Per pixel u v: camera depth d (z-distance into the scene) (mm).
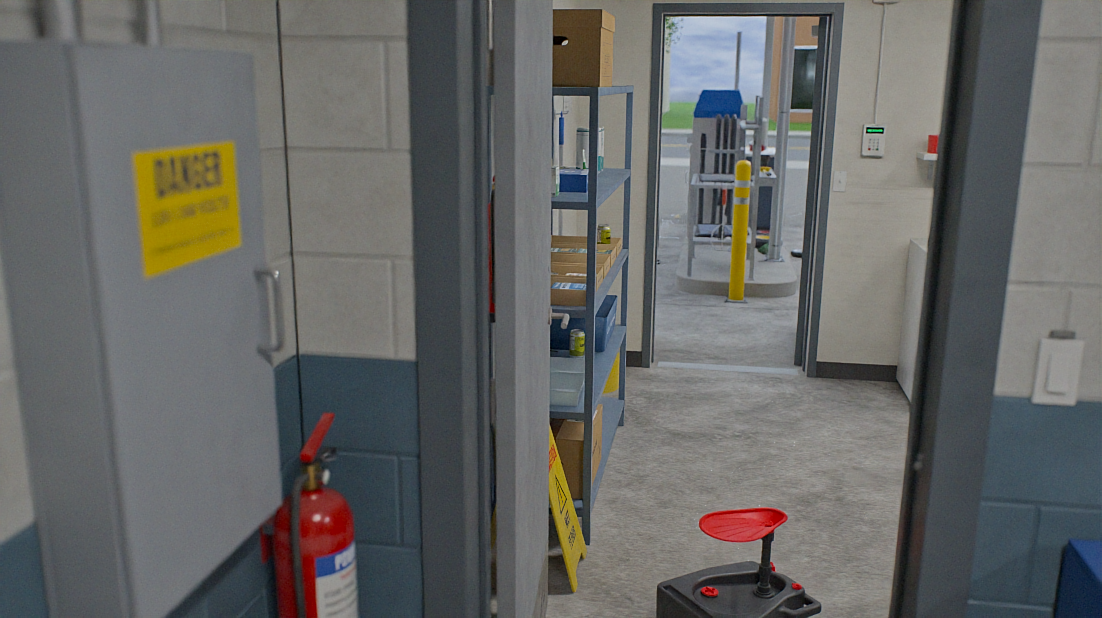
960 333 1641
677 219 11855
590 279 3282
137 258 1128
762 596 2922
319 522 1688
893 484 4085
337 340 1856
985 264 1607
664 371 5644
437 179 1733
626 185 4455
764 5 5119
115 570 1154
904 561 1877
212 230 1292
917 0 4998
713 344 6234
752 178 8124
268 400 1484
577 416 3410
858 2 5048
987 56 1531
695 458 4346
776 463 4298
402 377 1851
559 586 3236
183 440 1247
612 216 5539
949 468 1699
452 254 1762
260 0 1657
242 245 1378
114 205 1080
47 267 1071
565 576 3302
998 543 1729
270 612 1814
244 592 1706
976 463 1689
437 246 1763
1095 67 1520
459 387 1822
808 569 3365
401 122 1732
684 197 14106
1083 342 1616
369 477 1915
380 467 1905
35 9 1117
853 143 5219
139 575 1164
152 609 1195
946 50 5030
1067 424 1658
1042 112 1548
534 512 2556
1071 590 1656
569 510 3347
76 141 1034
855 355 5491
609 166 5474
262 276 1444
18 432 1124
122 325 1105
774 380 5494
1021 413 1667
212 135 1281
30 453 1135
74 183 1041
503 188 1938
